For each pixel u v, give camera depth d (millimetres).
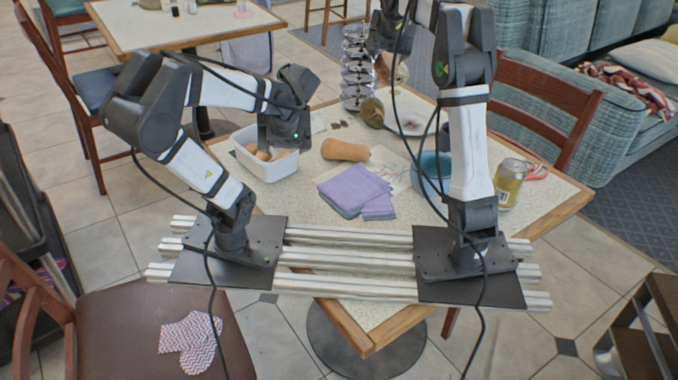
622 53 2368
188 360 990
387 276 866
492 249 865
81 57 3424
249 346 1547
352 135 1262
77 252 1866
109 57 3434
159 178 2270
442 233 910
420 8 800
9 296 1494
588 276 1827
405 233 916
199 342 1019
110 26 1901
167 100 551
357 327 775
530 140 2201
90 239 1926
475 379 1471
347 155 1131
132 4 2119
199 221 907
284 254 863
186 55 639
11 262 947
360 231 918
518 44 2227
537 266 854
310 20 4193
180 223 924
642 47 2341
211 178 707
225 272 818
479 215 761
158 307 1101
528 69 1417
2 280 909
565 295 1749
